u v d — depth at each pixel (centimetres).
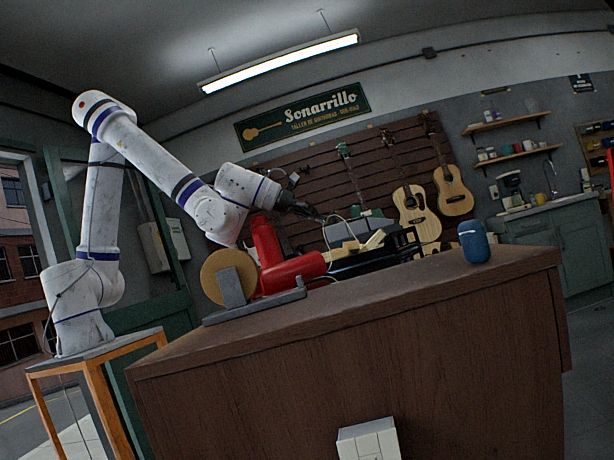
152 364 58.9
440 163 308.4
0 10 160.5
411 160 327.4
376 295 52.6
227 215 120.1
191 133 383.7
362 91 330.5
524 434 45.5
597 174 269.9
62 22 194.0
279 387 54.6
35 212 240.1
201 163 386.0
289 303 78.6
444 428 48.9
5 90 220.8
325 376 52.6
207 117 376.6
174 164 123.8
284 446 55.7
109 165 142.4
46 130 255.7
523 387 44.9
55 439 146.8
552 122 278.6
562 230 259.4
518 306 43.8
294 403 54.3
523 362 44.5
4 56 202.6
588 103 258.9
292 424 54.9
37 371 138.5
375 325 49.8
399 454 46.8
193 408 58.6
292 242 370.8
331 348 51.8
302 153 354.5
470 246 49.1
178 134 385.1
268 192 131.7
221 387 56.9
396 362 49.7
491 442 47.1
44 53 218.0
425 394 49.1
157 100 348.1
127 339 126.9
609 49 231.7
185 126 384.1
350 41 254.2
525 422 45.3
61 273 131.9
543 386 43.9
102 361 119.6
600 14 223.2
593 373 171.3
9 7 161.5
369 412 51.6
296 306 69.9
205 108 375.5
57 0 172.5
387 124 327.7
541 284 42.3
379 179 339.0
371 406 51.4
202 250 400.0
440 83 307.9
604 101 250.8
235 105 367.0
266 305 80.5
